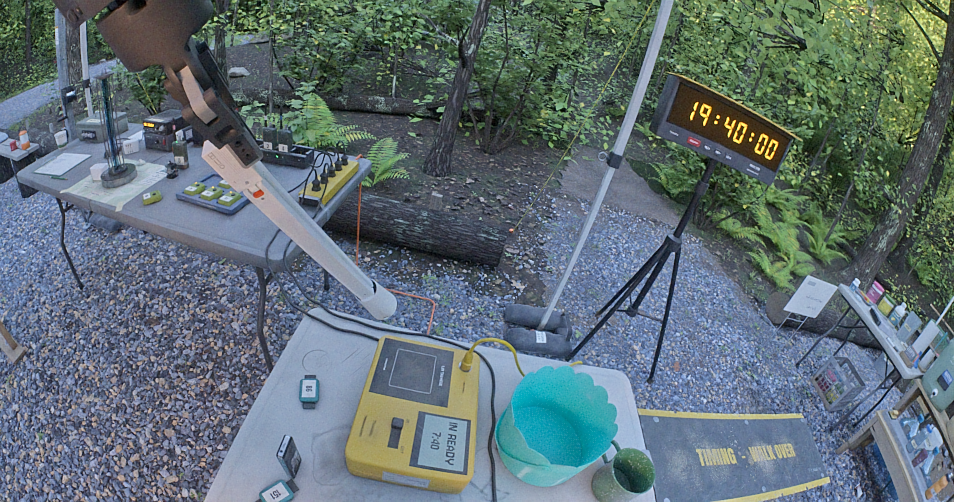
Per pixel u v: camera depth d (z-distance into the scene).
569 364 0.754
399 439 0.474
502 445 0.538
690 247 3.239
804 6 1.843
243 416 1.135
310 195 1.066
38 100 4.015
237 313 1.535
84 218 1.644
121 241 1.674
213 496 0.375
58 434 0.709
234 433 1.069
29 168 0.883
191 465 0.903
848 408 1.577
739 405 1.597
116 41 0.126
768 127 1.008
